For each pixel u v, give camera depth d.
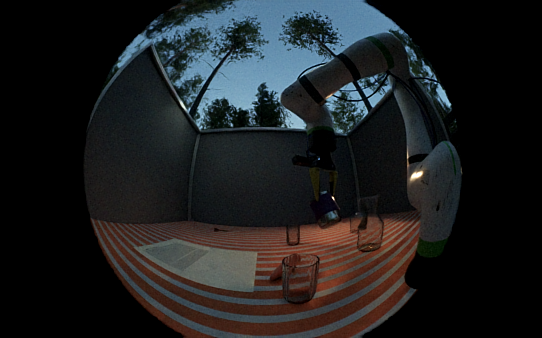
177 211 0.885
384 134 0.841
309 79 0.285
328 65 0.245
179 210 0.921
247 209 1.167
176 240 0.405
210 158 1.279
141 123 0.433
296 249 0.475
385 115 0.777
